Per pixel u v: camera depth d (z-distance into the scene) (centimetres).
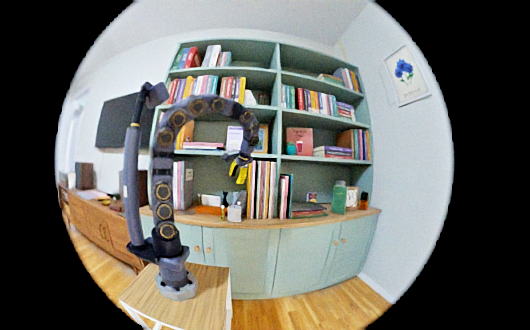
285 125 115.7
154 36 104.0
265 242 70.1
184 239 66.3
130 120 98.4
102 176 99.0
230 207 74.0
